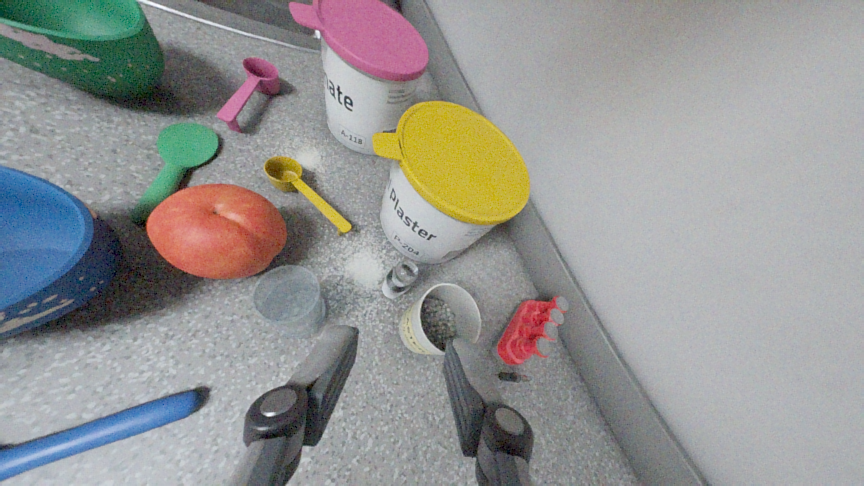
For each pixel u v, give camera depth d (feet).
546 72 1.000
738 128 0.641
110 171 0.781
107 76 0.772
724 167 0.662
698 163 0.694
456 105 0.860
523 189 0.801
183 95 0.963
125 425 0.565
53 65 0.732
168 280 0.709
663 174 0.749
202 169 0.869
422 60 0.931
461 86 1.410
